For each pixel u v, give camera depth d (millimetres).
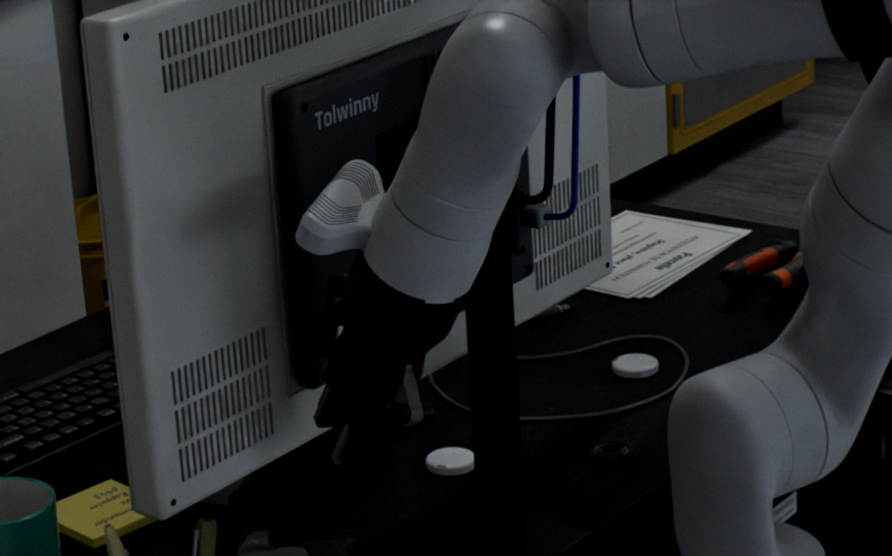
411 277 1386
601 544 1671
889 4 1165
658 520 1735
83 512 1747
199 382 1492
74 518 1738
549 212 1699
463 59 1285
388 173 1573
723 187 4693
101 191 1436
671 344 1993
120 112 1406
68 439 1870
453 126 1314
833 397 1416
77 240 3645
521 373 1960
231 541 1696
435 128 1326
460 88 1290
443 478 1770
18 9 3488
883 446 2759
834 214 1290
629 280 2151
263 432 1546
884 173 1257
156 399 1461
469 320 1596
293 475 1799
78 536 1716
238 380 1520
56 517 1584
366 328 1420
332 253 1405
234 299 1506
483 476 1624
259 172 1509
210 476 1510
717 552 1433
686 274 2158
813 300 1383
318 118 1516
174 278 1460
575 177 1661
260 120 1504
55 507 1582
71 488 1811
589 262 1828
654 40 1243
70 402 1936
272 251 1529
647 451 1784
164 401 1467
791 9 1197
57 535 1586
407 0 1606
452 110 1306
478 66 1279
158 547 1696
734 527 1415
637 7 1247
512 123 1292
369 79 1553
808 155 4851
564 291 1806
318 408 1525
